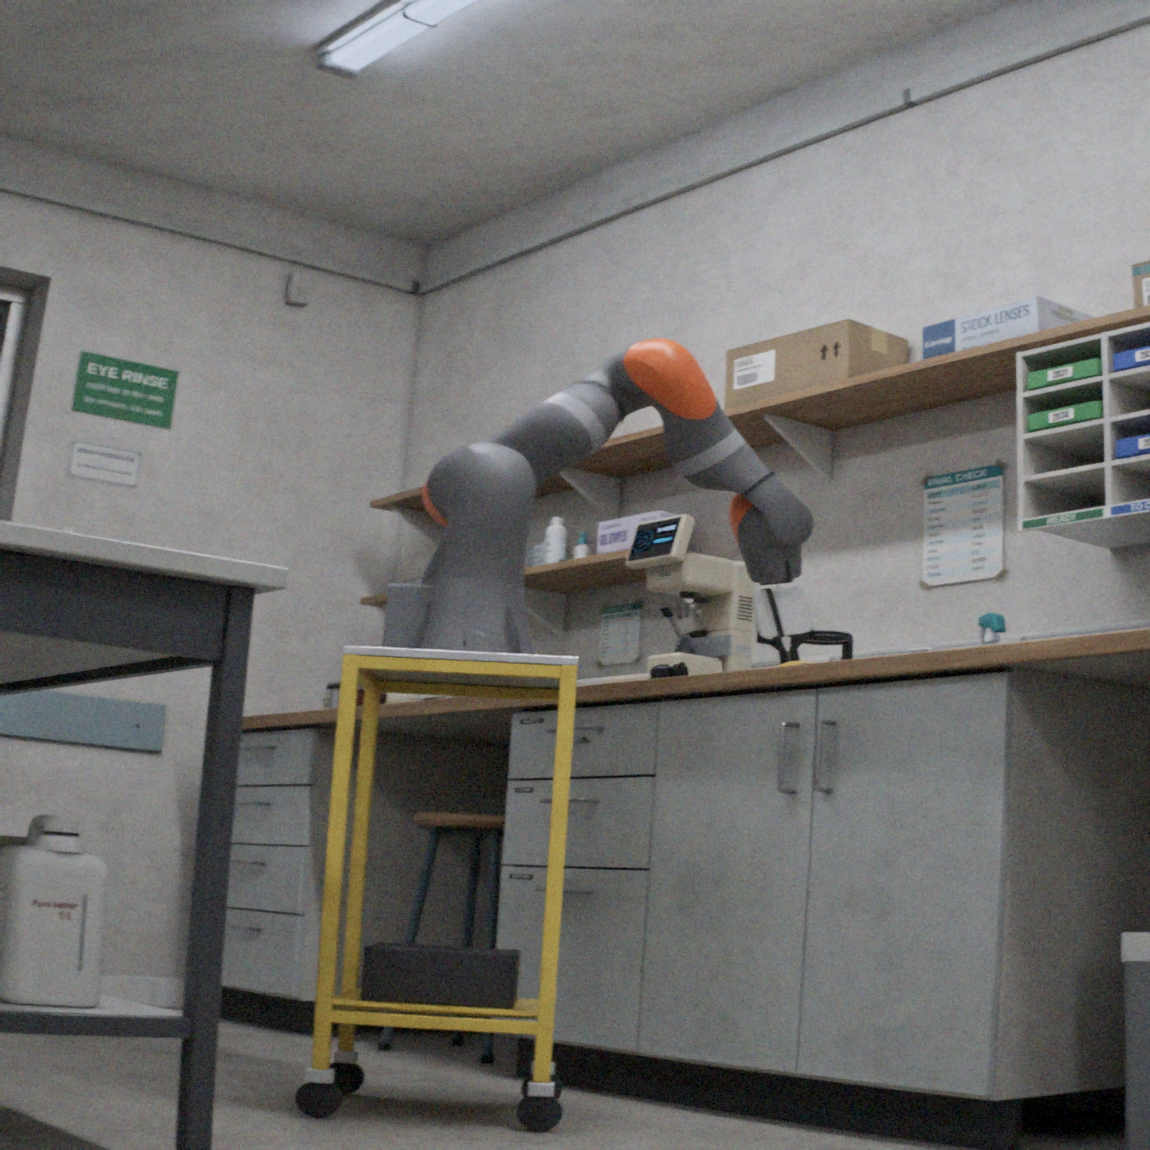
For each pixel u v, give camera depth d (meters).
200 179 5.077
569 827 3.461
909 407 3.778
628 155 4.802
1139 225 3.418
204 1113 2.166
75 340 4.811
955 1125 2.675
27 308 4.881
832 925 2.879
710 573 3.756
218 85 4.428
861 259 4.033
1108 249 3.472
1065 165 3.596
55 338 4.775
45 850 2.212
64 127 4.704
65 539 2.142
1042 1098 3.180
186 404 4.997
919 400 3.721
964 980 2.642
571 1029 3.337
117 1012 2.176
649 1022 3.172
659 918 3.208
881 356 3.784
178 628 2.259
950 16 3.873
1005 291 3.672
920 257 3.886
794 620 3.364
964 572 3.620
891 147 4.019
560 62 4.244
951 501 3.684
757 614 3.367
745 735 3.130
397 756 4.425
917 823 2.784
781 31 4.014
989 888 2.645
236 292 5.142
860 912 2.838
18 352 4.849
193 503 4.970
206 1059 2.181
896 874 2.795
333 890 2.789
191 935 2.223
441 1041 4.254
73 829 2.238
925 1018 2.685
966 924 2.664
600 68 4.267
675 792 3.243
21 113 4.608
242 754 4.555
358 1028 4.485
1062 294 3.549
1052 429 3.162
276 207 5.262
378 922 4.321
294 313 5.253
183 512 4.947
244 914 4.400
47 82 4.410
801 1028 2.882
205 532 4.980
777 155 4.323
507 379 5.068
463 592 2.995
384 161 4.912
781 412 3.875
